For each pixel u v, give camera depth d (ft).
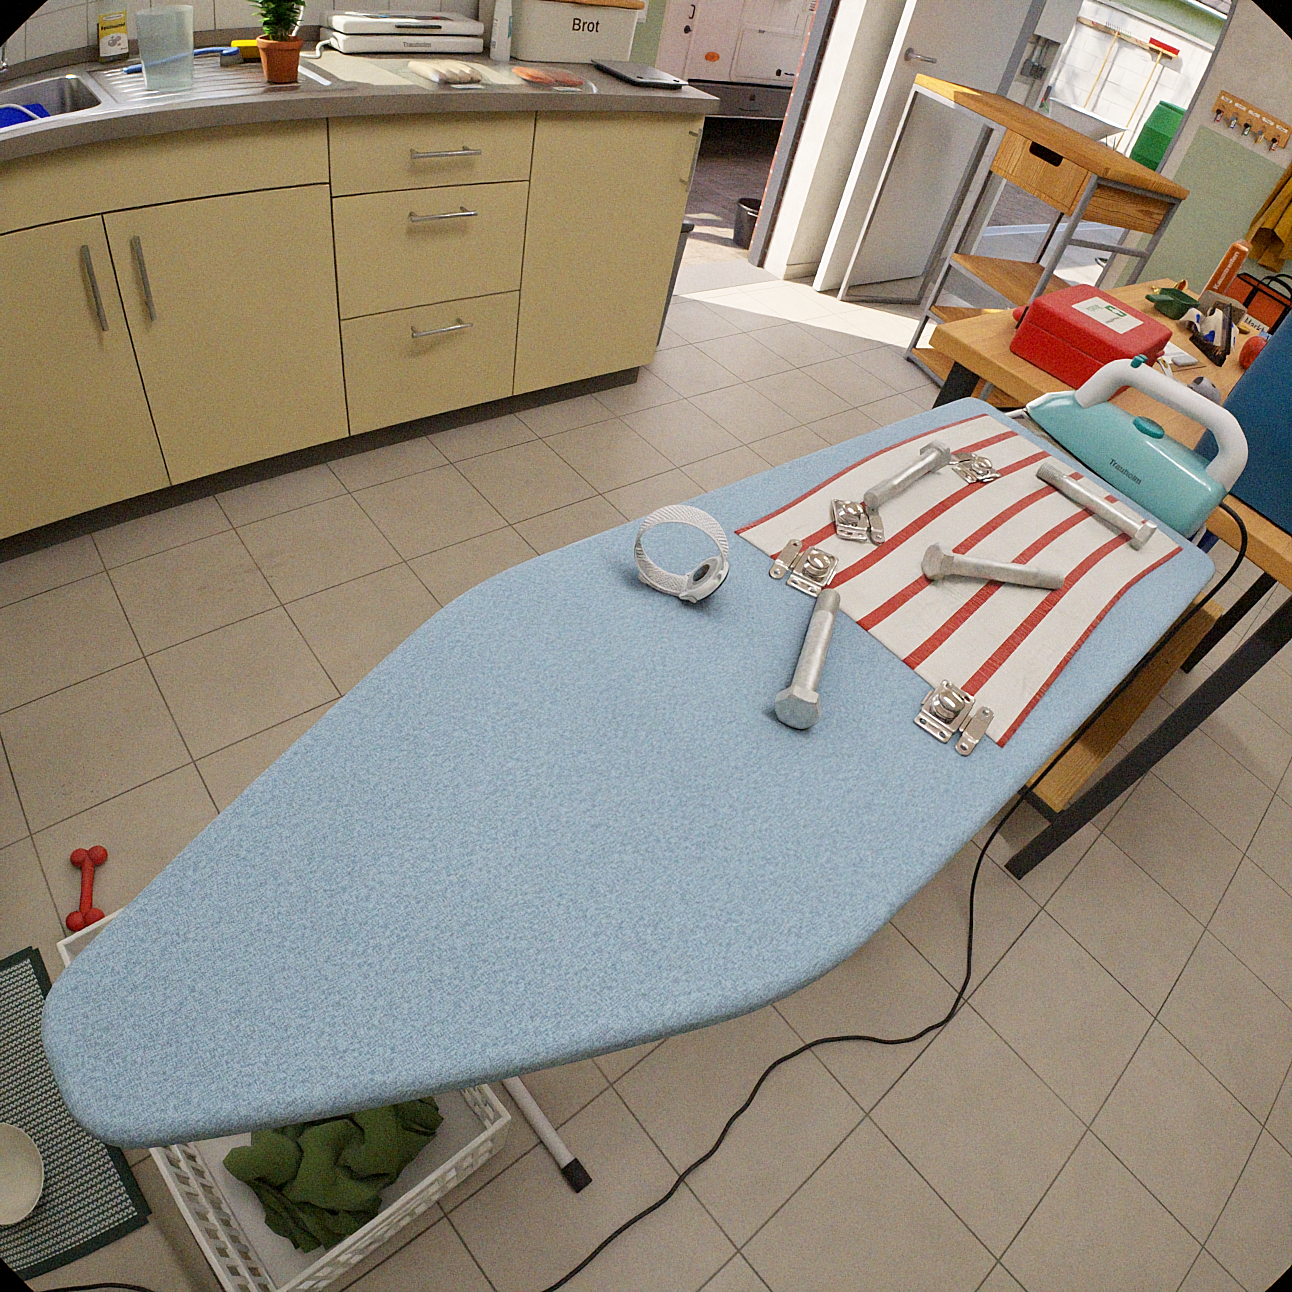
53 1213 2.817
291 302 5.228
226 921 1.253
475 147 5.305
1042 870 5.132
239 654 5.072
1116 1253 3.527
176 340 4.861
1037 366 3.774
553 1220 3.307
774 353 9.693
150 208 4.204
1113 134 25.212
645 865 1.478
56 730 4.414
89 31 4.408
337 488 6.382
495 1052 1.205
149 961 1.180
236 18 5.047
